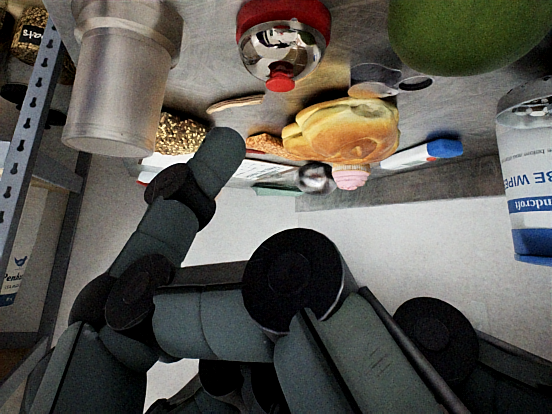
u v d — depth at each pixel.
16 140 0.512
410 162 0.464
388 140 0.311
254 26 0.186
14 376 0.599
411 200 0.593
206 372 0.082
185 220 0.084
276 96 0.322
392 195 0.643
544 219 0.274
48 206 0.913
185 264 0.970
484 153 0.458
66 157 0.959
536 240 0.277
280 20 0.179
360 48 0.230
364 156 0.332
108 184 0.971
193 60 0.265
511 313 0.427
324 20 0.188
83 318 0.064
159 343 0.058
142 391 0.059
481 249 0.478
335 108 0.295
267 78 0.209
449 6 0.120
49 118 0.827
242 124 0.415
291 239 0.054
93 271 0.901
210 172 0.094
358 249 0.761
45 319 0.797
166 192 0.087
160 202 0.085
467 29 0.120
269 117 0.383
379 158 0.362
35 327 0.833
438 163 0.534
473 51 0.125
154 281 0.063
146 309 0.059
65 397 0.051
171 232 0.080
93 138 0.176
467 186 0.489
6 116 0.945
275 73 0.198
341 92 0.302
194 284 0.059
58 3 0.207
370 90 0.253
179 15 0.209
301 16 0.183
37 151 0.540
